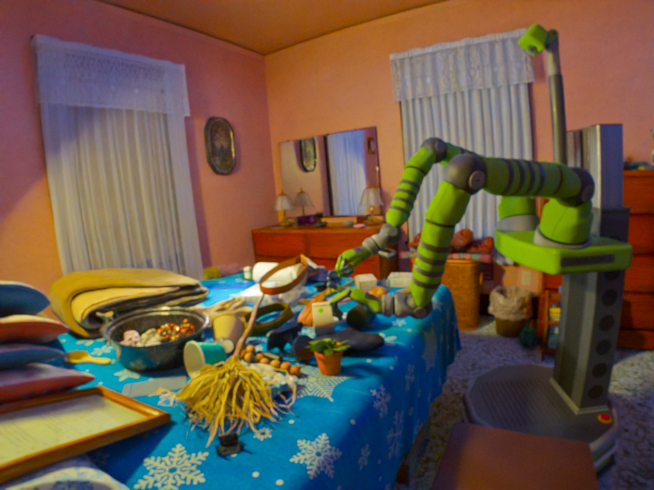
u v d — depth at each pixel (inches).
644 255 67.99
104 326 49.31
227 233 119.94
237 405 30.58
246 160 127.34
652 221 65.24
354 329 46.16
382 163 117.28
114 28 80.46
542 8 82.06
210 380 32.91
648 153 75.95
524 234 46.17
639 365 66.62
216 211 115.43
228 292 73.43
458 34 95.84
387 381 36.51
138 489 22.10
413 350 43.72
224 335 43.99
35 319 30.08
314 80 124.45
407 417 41.59
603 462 39.78
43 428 24.15
